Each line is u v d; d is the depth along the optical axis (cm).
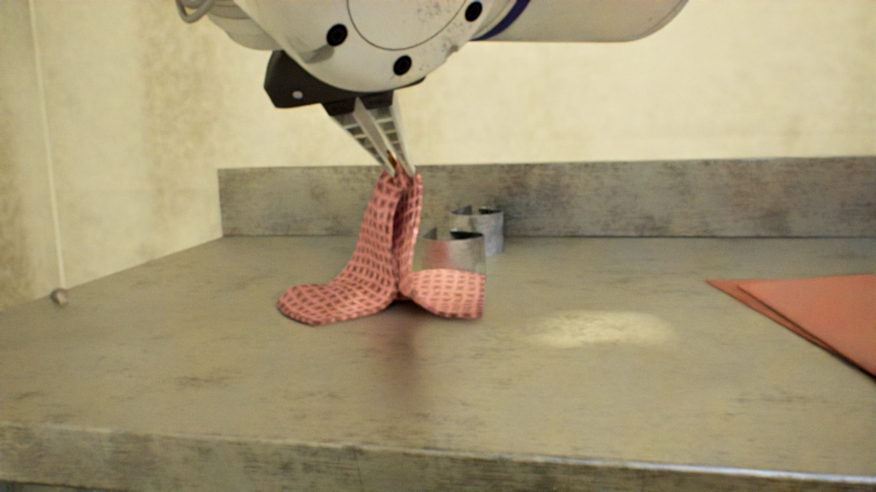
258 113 104.9
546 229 95.6
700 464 37.0
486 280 74.9
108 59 108.7
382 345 56.6
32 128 110.4
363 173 99.8
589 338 55.9
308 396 47.4
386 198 65.4
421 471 40.1
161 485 43.8
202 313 67.1
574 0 39.3
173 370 53.0
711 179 90.4
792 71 89.4
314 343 57.7
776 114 90.5
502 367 51.1
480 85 97.6
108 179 111.6
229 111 105.8
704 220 91.3
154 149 109.2
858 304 60.6
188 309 68.6
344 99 56.8
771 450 38.1
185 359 55.2
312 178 101.5
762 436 39.7
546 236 95.8
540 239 94.4
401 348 55.7
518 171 95.3
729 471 36.6
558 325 59.7
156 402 47.4
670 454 38.1
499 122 97.8
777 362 50.0
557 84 95.5
